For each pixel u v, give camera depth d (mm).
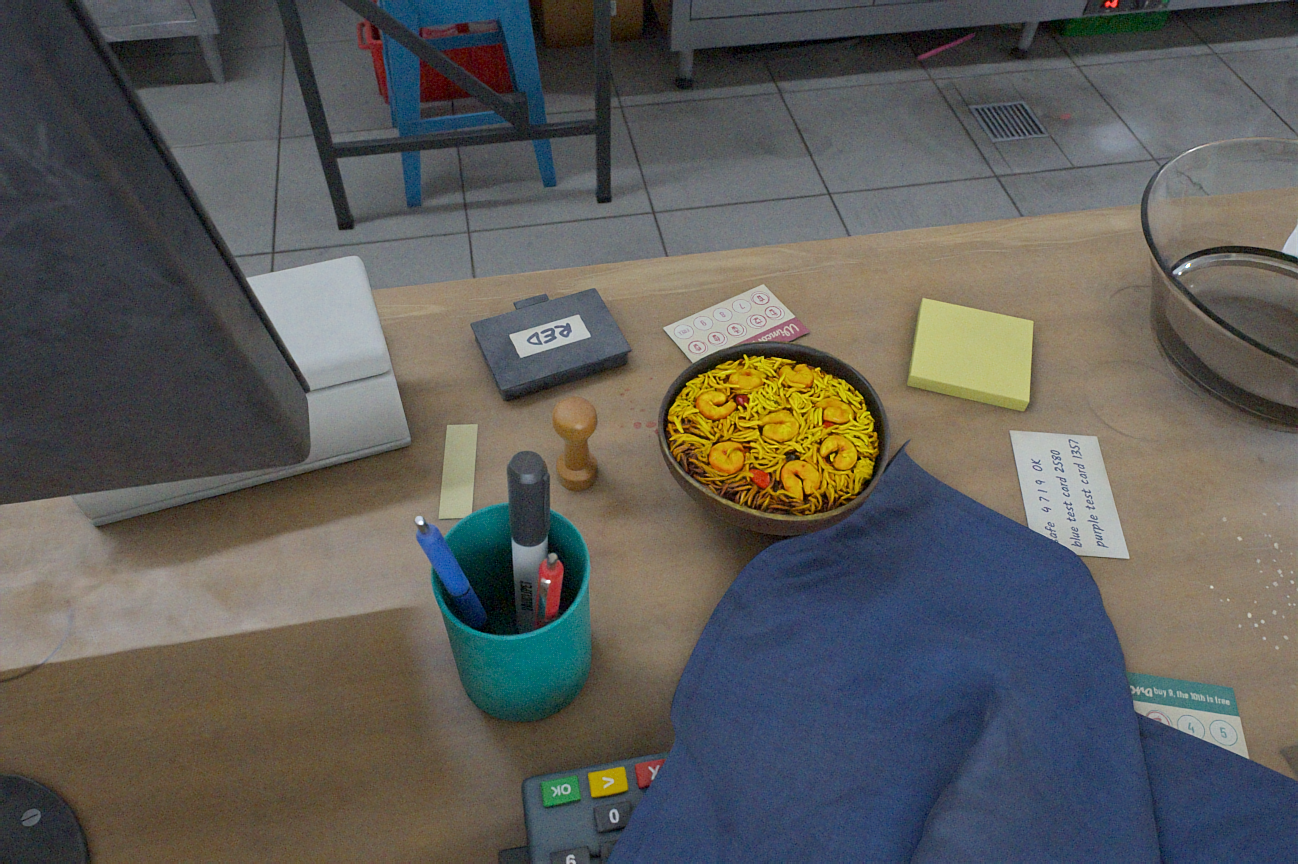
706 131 2338
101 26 2209
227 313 342
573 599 515
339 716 501
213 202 2128
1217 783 467
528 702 482
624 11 2510
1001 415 637
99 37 255
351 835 465
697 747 481
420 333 668
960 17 2401
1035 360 668
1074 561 556
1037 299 705
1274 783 456
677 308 690
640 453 610
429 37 2246
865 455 554
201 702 503
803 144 2317
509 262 2037
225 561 554
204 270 321
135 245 276
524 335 649
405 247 2057
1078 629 527
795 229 2126
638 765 450
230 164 2211
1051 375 660
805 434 552
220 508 576
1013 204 2203
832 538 573
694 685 510
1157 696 517
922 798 479
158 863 455
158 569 550
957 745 497
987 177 2262
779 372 585
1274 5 2786
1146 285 718
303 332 545
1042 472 608
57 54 226
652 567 560
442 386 639
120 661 516
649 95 2424
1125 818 453
